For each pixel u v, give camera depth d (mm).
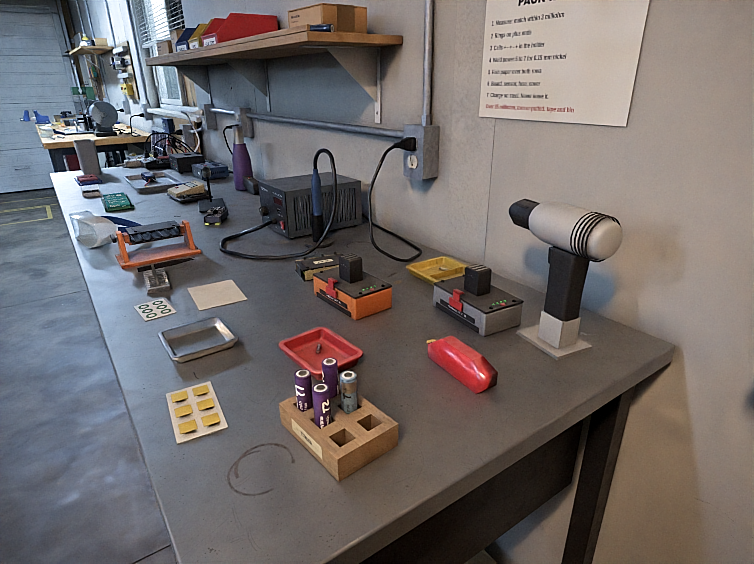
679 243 688
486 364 607
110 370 2284
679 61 634
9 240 4223
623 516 883
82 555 1389
